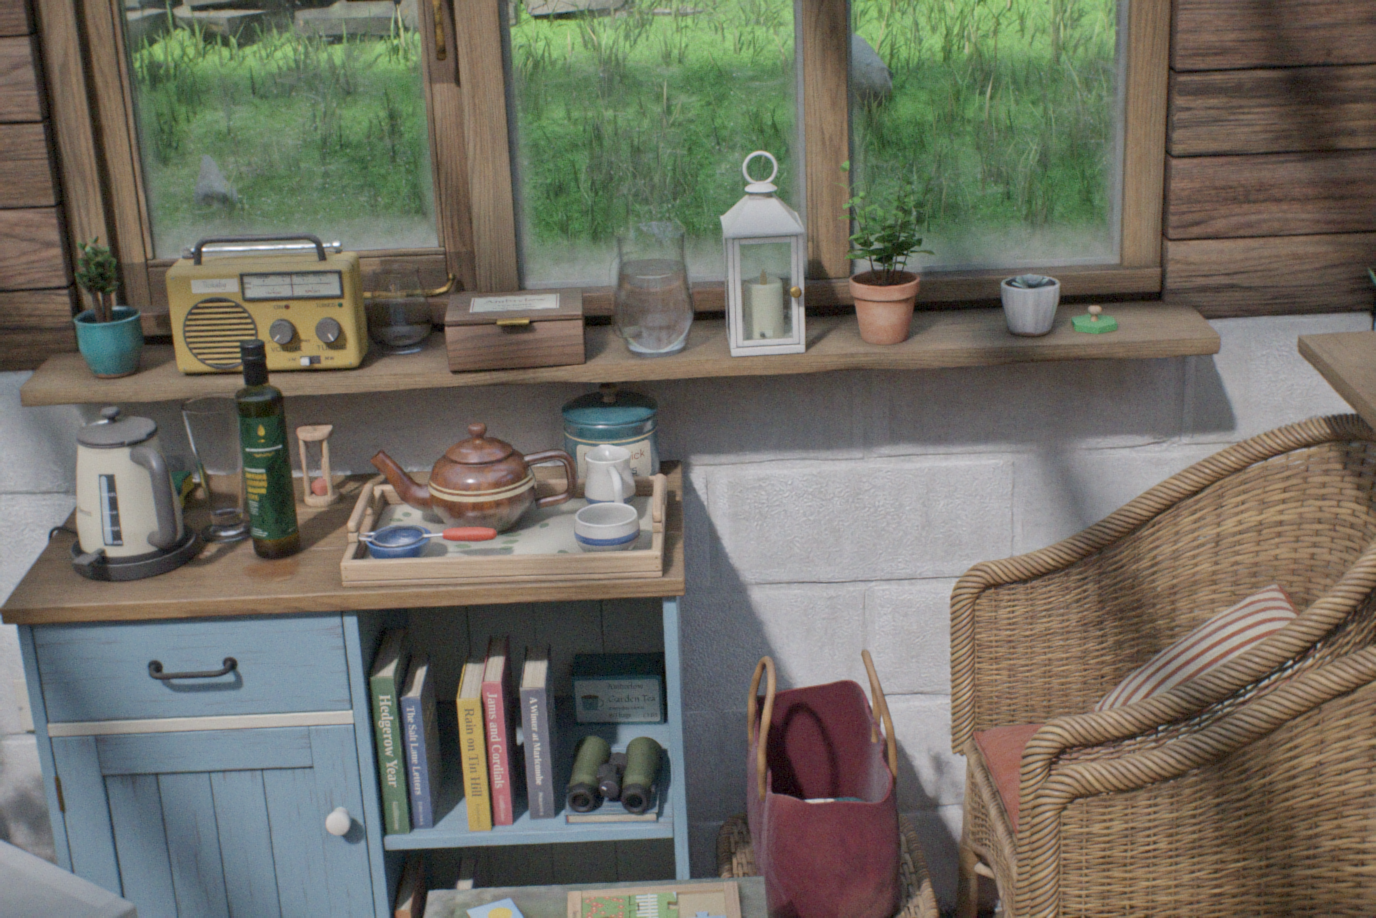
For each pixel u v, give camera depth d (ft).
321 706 8.527
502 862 10.343
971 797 9.800
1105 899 7.876
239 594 8.316
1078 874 7.859
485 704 8.637
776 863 8.585
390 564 8.294
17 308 9.327
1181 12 8.930
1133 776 7.686
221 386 8.922
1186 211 9.243
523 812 8.948
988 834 9.403
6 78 8.960
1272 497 9.373
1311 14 8.942
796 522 9.753
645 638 9.913
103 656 8.431
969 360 8.928
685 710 10.116
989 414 9.576
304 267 8.780
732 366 8.922
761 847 8.781
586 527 8.322
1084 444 9.636
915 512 9.743
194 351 8.904
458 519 8.624
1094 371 9.509
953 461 9.670
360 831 8.740
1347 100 9.077
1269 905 7.854
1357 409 8.139
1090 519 9.772
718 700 10.090
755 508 9.724
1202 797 7.760
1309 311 9.420
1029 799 8.176
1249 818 7.763
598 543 8.313
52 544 8.921
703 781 10.241
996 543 9.806
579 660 9.772
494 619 9.865
